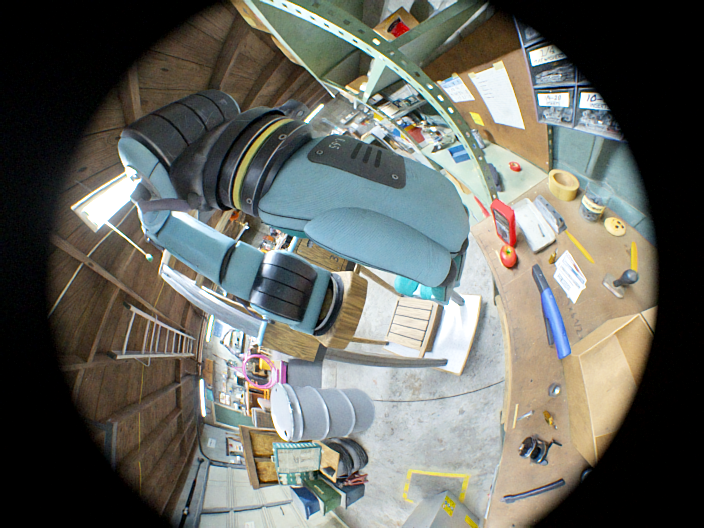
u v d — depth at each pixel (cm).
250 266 26.6
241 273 25.3
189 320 193.9
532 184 15.6
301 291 27.9
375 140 328.9
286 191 5.1
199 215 81.6
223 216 39.2
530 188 15.7
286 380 282.3
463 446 31.6
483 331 80.2
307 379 224.4
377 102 92.9
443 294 7.5
